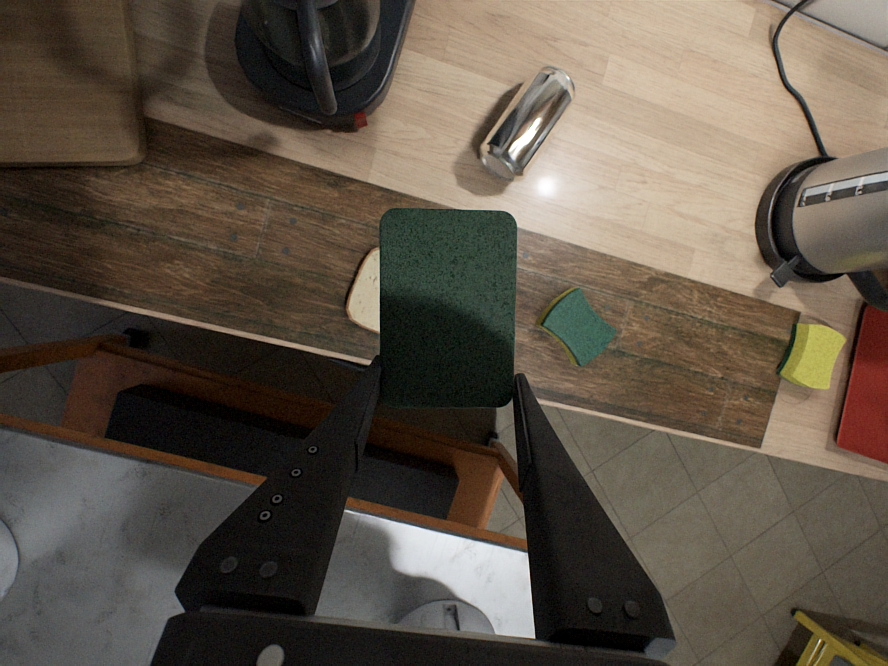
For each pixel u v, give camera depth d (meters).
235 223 0.495
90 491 0.620
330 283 0.517
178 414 1.048
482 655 0.098
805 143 0.599
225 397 1.158
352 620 0.113
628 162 0.562
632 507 1.628
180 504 0.641
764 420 0.629
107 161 0.455
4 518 0.606
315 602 0.123
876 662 1.691
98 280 0.479
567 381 0.576
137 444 1.040
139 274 0.484
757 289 0.609
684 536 1.675
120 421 1.030
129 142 0.455
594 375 0.581
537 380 0.569
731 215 0.592
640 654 0.114
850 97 0.604
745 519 1.712
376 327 0.518
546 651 0.100
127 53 0.448
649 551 1.657
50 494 0.612
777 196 0.584
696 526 1.680
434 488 1.166
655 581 1.674
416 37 0.508
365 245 0.519
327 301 0.519
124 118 0.452
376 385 0.186
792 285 0.617
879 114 0.613
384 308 0.194
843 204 0.495
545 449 0.164
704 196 0.583
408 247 0.193
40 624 0.626
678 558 1.680
